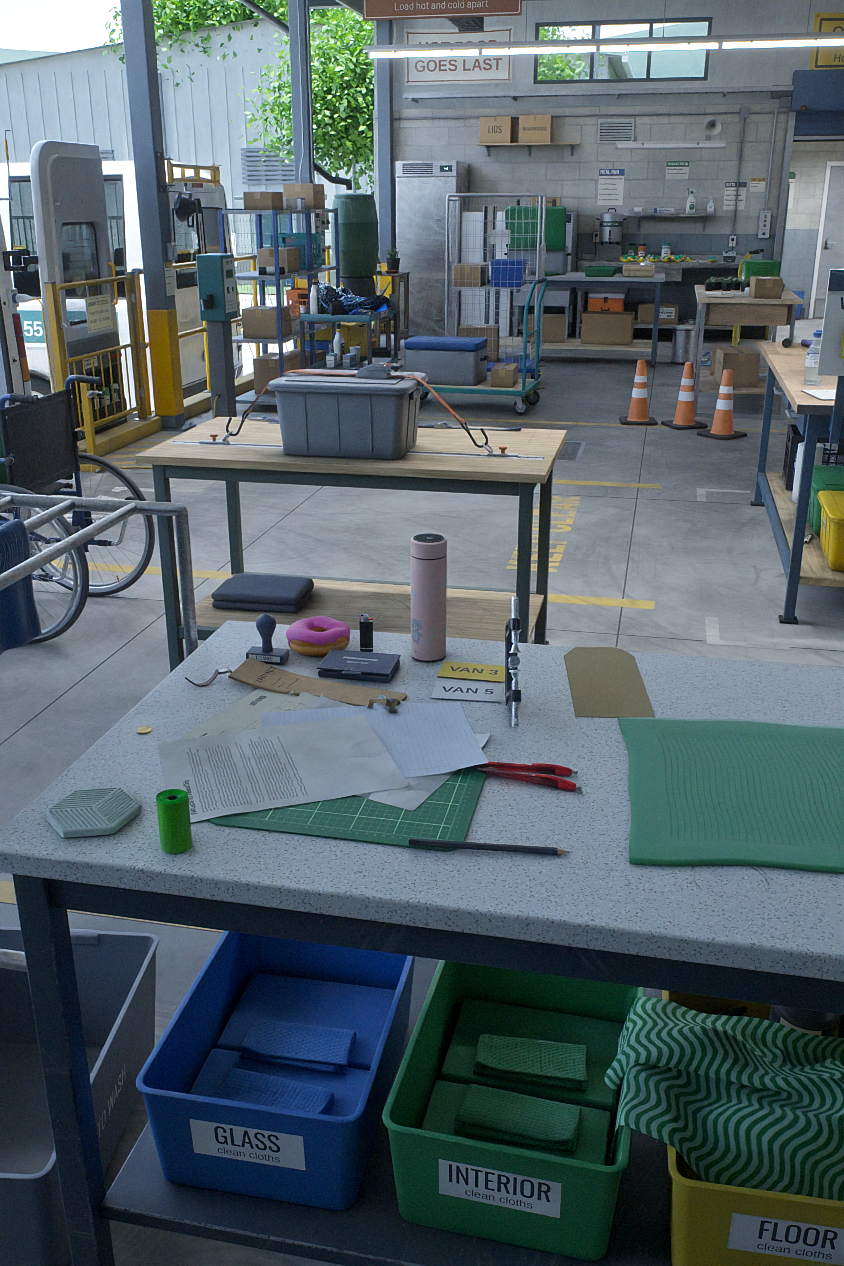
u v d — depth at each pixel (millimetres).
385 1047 1532
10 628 1654
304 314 6933
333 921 1199
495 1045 1605
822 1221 1268
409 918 1140
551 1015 1688
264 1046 1604
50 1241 1647
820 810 1296
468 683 1643
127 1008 1907
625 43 11374
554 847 1216
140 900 1245
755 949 1067
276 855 1215
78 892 1260
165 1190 1474
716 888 1155
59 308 6752
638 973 1140
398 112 13503
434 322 13471
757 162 12877
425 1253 1385
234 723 1520
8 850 1225
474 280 9726
